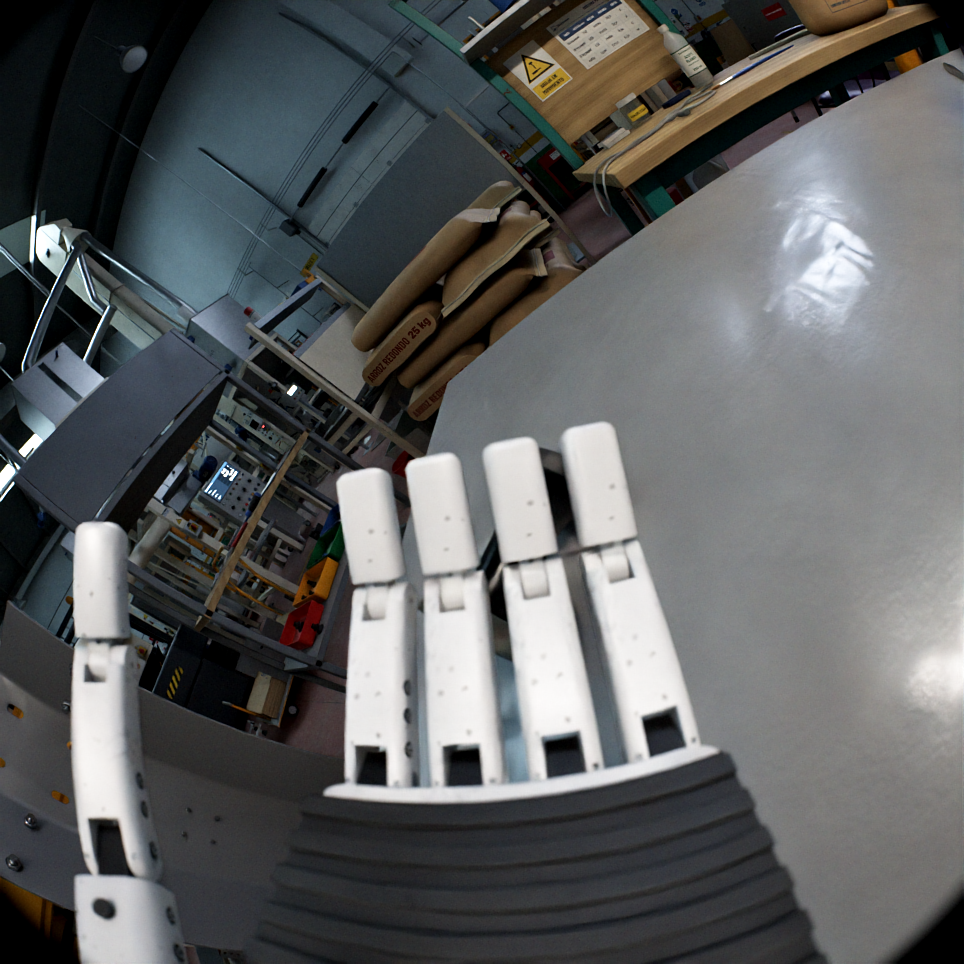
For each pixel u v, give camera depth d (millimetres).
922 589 61
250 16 2585
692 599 127
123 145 3508
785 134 1576
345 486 91
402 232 2339
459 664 73
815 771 59
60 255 2963
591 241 3089
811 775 59
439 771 59
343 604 2433
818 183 172
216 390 1203
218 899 166
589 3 409
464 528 88
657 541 155
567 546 195
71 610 2007
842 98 369
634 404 218
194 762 276
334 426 2095
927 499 70
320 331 2041
